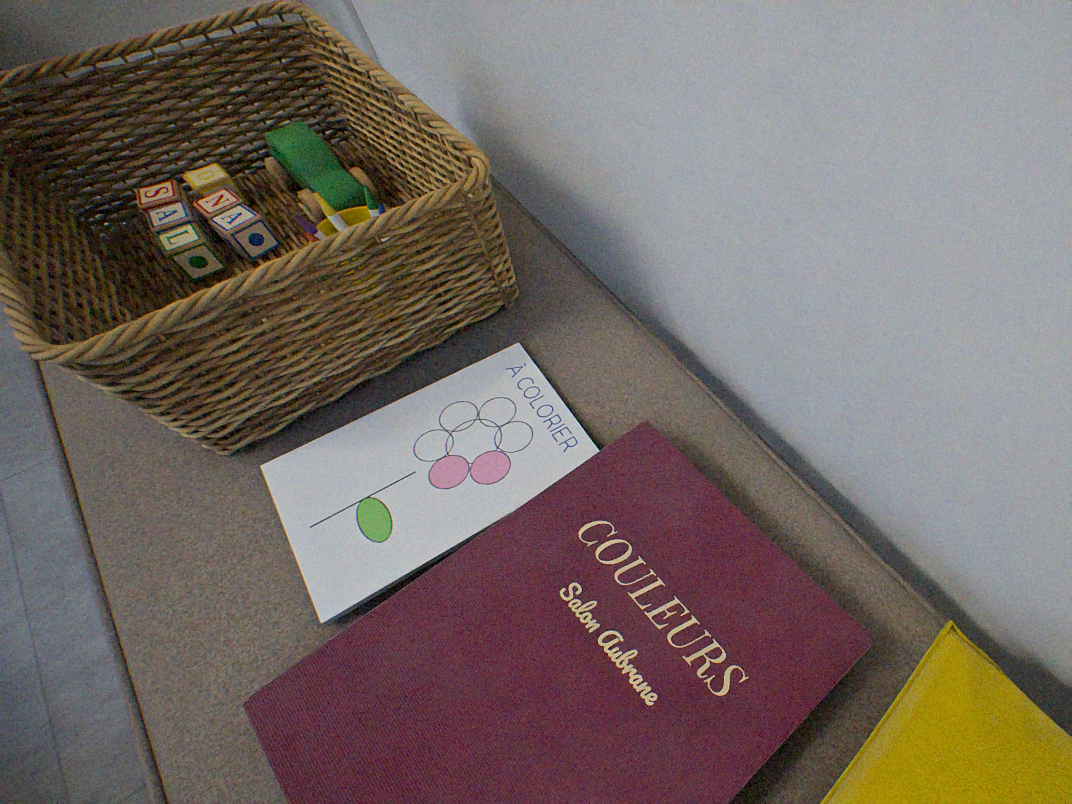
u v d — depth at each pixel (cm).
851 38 26.9
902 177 29.0
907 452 41.5
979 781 27.8
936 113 25.7
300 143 58.3
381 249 43.2
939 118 25.7
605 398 51.2
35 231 47.6
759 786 35.5
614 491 42.6
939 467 39.6
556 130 57.6
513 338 54.7
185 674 38.3
